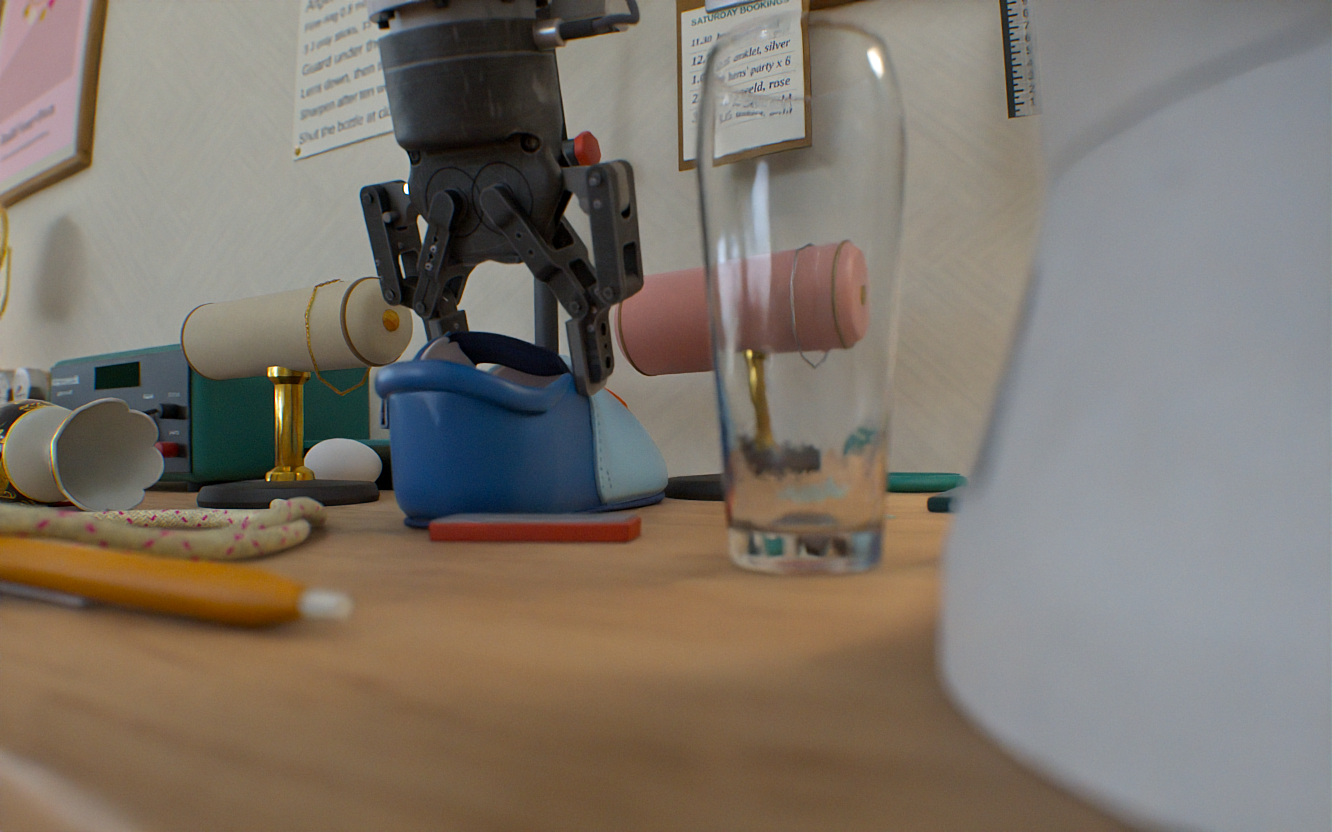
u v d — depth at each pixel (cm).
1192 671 6.0
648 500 42.1
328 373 73.4
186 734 8.7
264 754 8.2
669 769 8.0
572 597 17.2
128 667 11.3
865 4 62.2
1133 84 8.2
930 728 9.0
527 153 32.1
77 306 117.1
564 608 16.0
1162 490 6.7
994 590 8.7
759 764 8.1
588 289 34.2
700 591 17.7
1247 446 6.1
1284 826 5.2
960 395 59.5
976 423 59.0
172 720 9.1
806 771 7.9
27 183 122.8
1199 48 7.3
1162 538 6.5
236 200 97.8
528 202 33.1
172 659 11.9
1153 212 7.7
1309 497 5.5
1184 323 7.0
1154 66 7.9
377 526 33.4
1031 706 7.8
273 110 94.7
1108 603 6.9
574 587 18.4
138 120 109.6
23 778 7.3
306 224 91.5
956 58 59.2
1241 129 6.8
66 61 119.3
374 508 43.5
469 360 38.3
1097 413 7.7
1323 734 5.1
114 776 7.4
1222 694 5.8
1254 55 6.8
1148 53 7.9
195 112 102.6
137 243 108.8
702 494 46.0
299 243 92.1
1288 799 5.2
